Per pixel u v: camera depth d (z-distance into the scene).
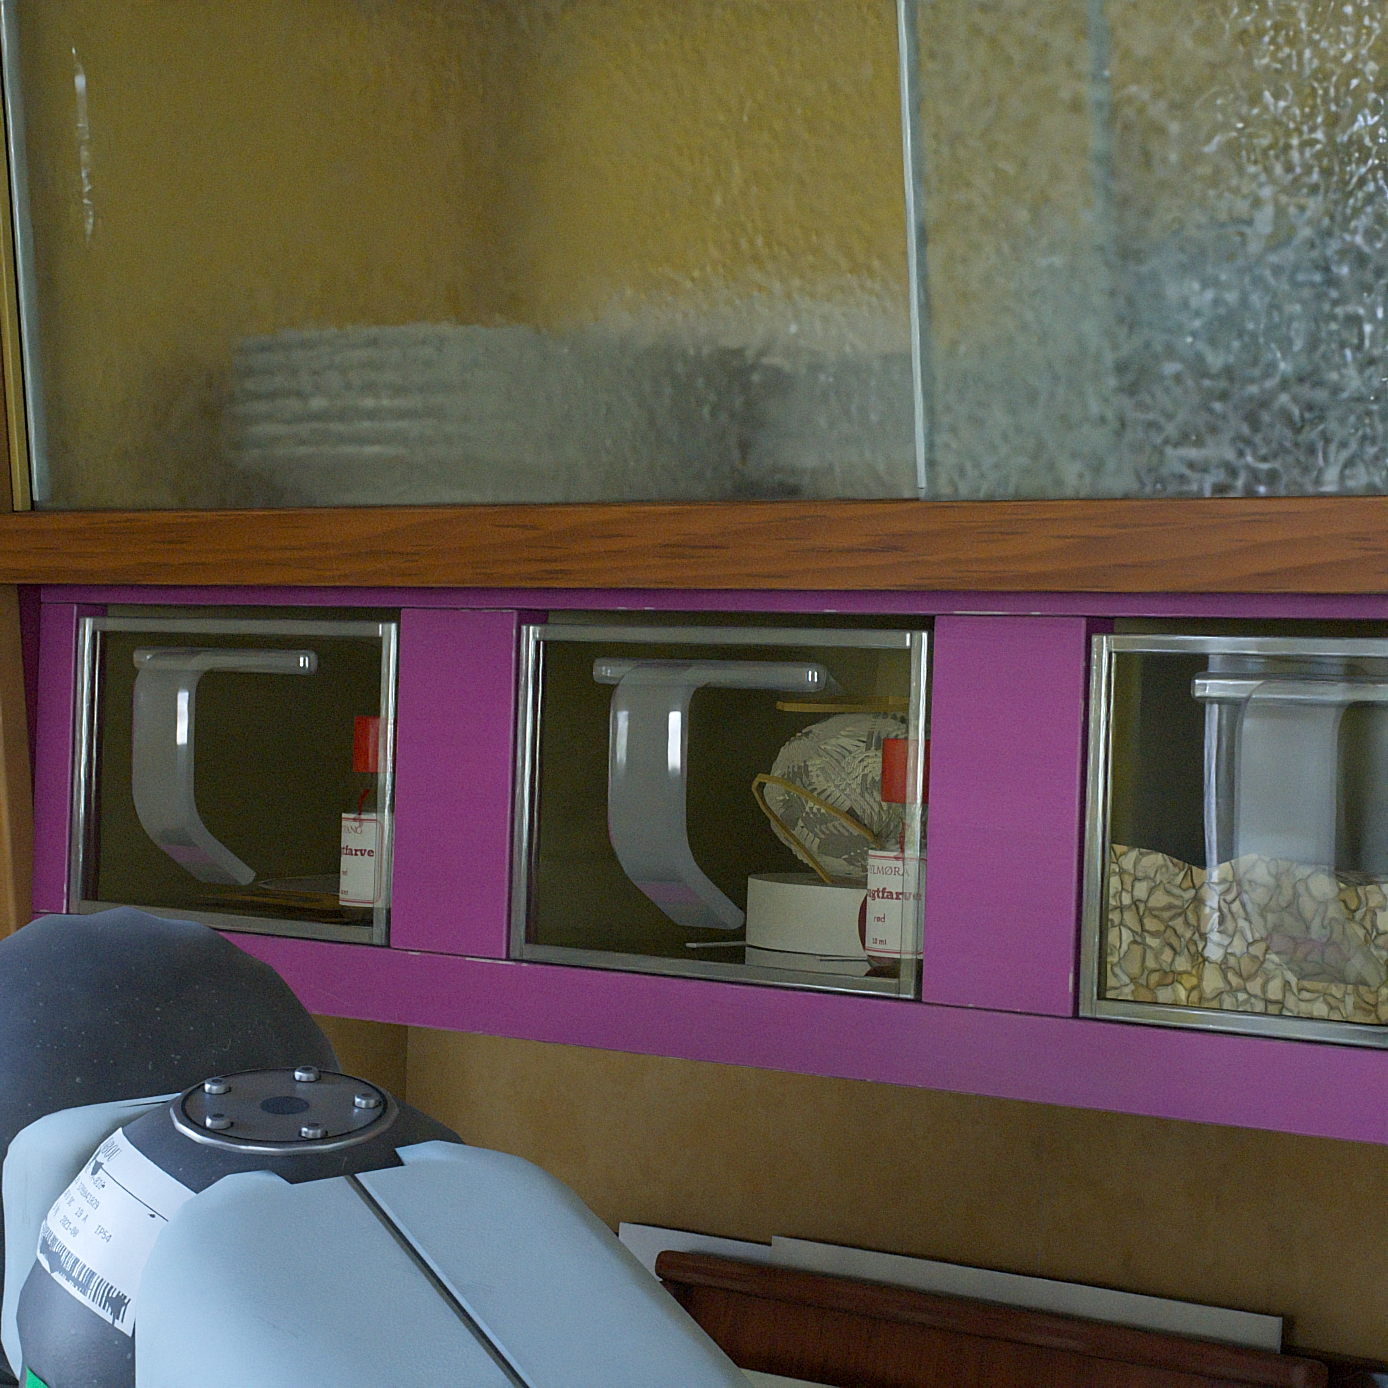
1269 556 0.808
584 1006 0.975
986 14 0.851
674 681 1.050
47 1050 0.484
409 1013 1.020
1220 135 0.812
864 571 0.886
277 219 1.036
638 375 0.951
